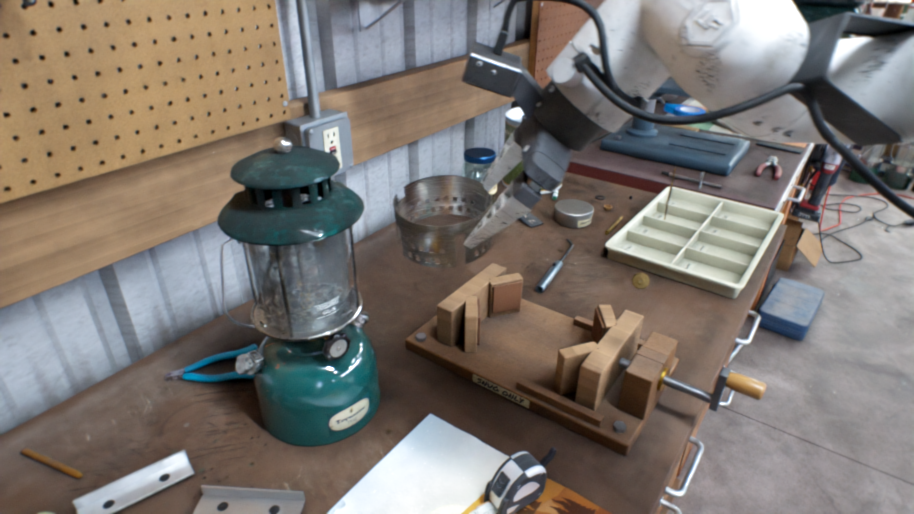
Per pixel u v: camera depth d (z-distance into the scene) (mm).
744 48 322
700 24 338
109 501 624
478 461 679
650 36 384
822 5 2885
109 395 774
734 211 1272
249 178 560
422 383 799
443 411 753
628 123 1734
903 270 2870
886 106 363
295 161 577
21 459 680
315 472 667
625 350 763
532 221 1235
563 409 726
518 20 1505
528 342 848
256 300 687
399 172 1266
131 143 716
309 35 879
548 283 1008
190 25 732
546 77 1572
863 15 335
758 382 655
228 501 625
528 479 599
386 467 671
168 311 901
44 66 617
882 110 365
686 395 782
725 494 1719
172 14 710
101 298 824
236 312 944
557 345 843
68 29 625
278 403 673
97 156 688
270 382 671
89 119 672
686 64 348
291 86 965
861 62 379
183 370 805
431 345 841
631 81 414
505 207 445
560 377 737
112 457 684
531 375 785
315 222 572
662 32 369
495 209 466
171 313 905
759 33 318
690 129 1742
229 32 779
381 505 626
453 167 1437
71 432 717
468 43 1358
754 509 1675
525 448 700
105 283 819
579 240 1172
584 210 1221
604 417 719
